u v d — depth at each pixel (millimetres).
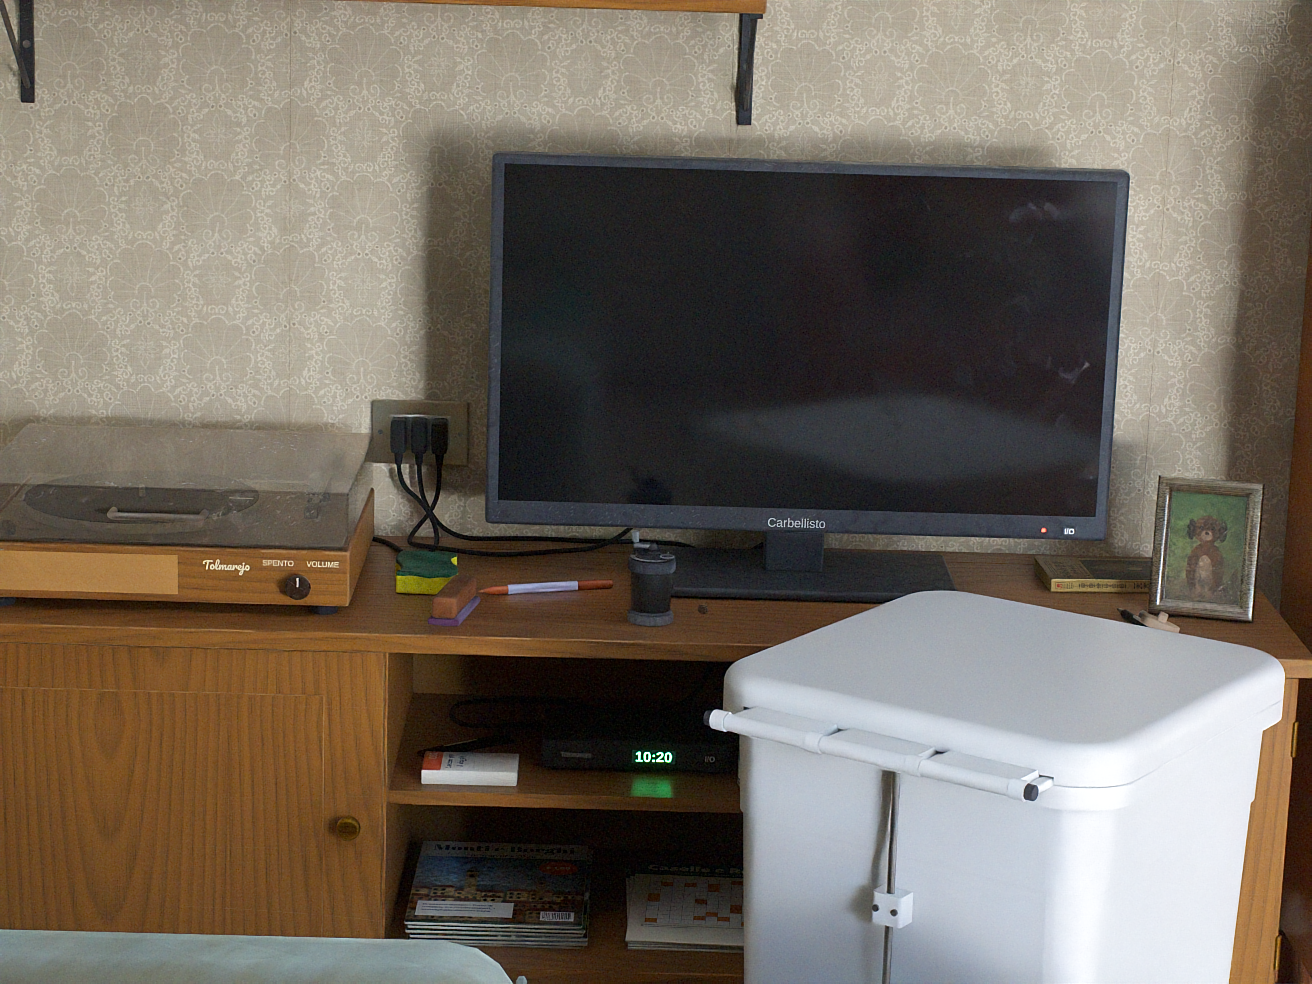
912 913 2836
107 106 3595
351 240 3633
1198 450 3700
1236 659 2990
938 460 3484
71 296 3645
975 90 3600
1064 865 2729
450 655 3731
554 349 3452
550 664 3735
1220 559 3431
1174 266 3649
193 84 3590
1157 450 3699
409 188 3620
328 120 3601
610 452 3479
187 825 3320
